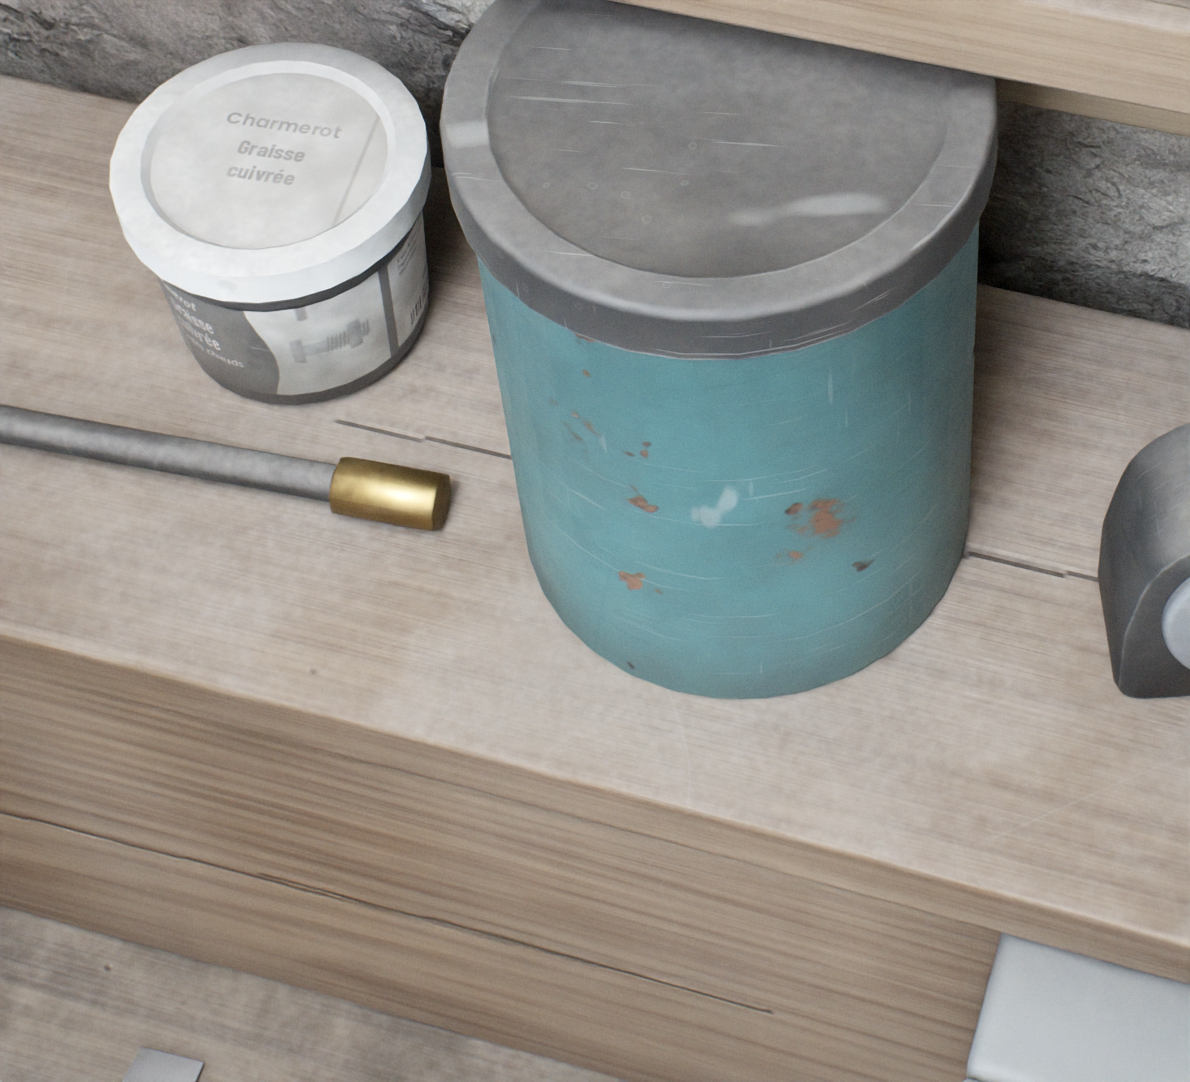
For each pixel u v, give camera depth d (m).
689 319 0.504
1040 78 0.519
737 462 0.542
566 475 0.567
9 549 0.642
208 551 0.640
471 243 0.531
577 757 0.602
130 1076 0.735
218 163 0.640
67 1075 0.739
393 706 0.611
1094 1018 0.584
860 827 0.588
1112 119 0.608
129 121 0.648
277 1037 0.743
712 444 0.538
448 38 0.715
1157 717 0.603
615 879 0.643
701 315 0.504
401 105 0.648
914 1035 0.656
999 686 0.609
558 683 0.614
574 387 0.539
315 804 0.661
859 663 0.609
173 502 0.649
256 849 0.691
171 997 0.752
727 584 0.574
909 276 0.515
